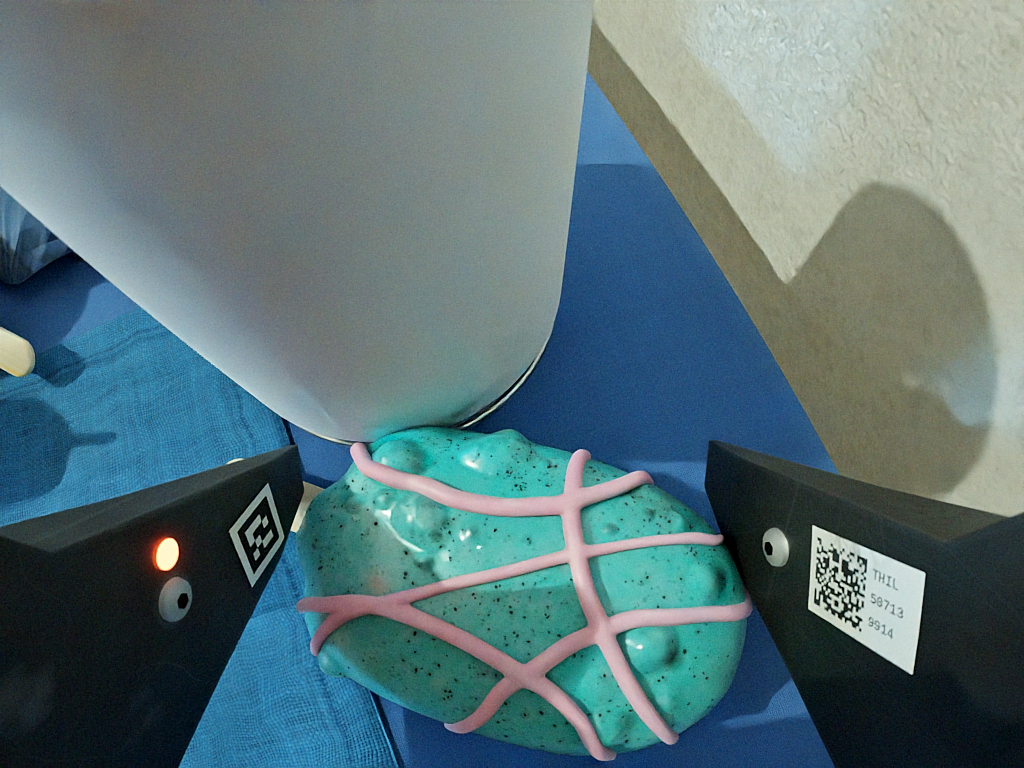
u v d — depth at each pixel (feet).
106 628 0.179
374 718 0.328
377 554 0.292
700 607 0.264
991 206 0.368
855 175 0.499
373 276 0.190
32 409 0.409
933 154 0.402
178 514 0.223
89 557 0.174
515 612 0.270
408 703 0.274
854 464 0.668
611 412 0.402
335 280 0.184
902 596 0.180
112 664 0.180
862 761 0.193
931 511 0.193
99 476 0.387
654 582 0.272
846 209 0.530
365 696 0.333
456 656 0.267
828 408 0.685
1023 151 0.323
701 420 0.398
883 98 0.427
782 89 0.545
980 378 0.436
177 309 0.196
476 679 0.263
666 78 0.751
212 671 0.241
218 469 0.278
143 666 0.196
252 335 0.211
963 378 0.456
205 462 0.391
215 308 0.190
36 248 0.416
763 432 0.393
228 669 0.338
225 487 0.257
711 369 0.412
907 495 0.215
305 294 0.187
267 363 0.239
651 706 0.248
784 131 0.571
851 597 0.207
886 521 0.190
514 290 0.266
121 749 0.178
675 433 0.395
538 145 0.193
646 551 0.279
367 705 0.331
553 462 0.312
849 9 0.416
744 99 0.613
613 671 0.252
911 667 0.172
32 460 0.393
